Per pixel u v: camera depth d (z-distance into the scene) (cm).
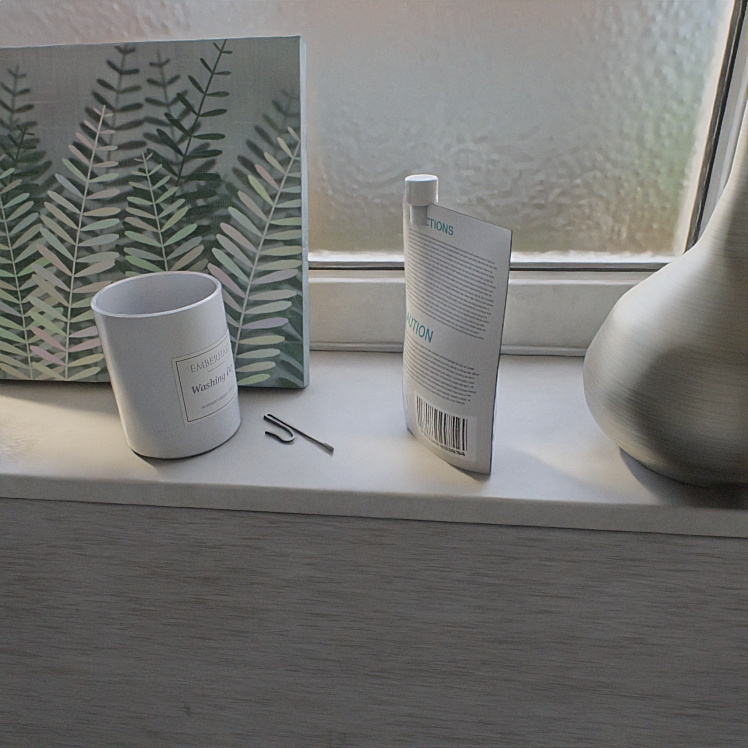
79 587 44.8
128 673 48.8
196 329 38.2
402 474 39.1
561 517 36.8
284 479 39.1
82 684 50.2
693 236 48.3
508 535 37.9
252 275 46.9
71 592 45.2
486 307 34.3
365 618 42.8
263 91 44.6
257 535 40.4
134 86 45.7
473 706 45.7
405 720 47.4
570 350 51.8
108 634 46.9
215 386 40.5
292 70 44.2
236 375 48.4
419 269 39.0
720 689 41.8
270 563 41.4
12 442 43.9
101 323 37.7
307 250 47.7
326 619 43.3
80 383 51.1
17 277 49.3
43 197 48.0
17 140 47.5
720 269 33.1
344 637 43.9
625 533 37.0
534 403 45.9
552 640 41.6
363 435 43.1
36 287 49.3
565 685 43.5
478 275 34.3
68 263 48.6
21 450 43.0
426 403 39.2
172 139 46.0
